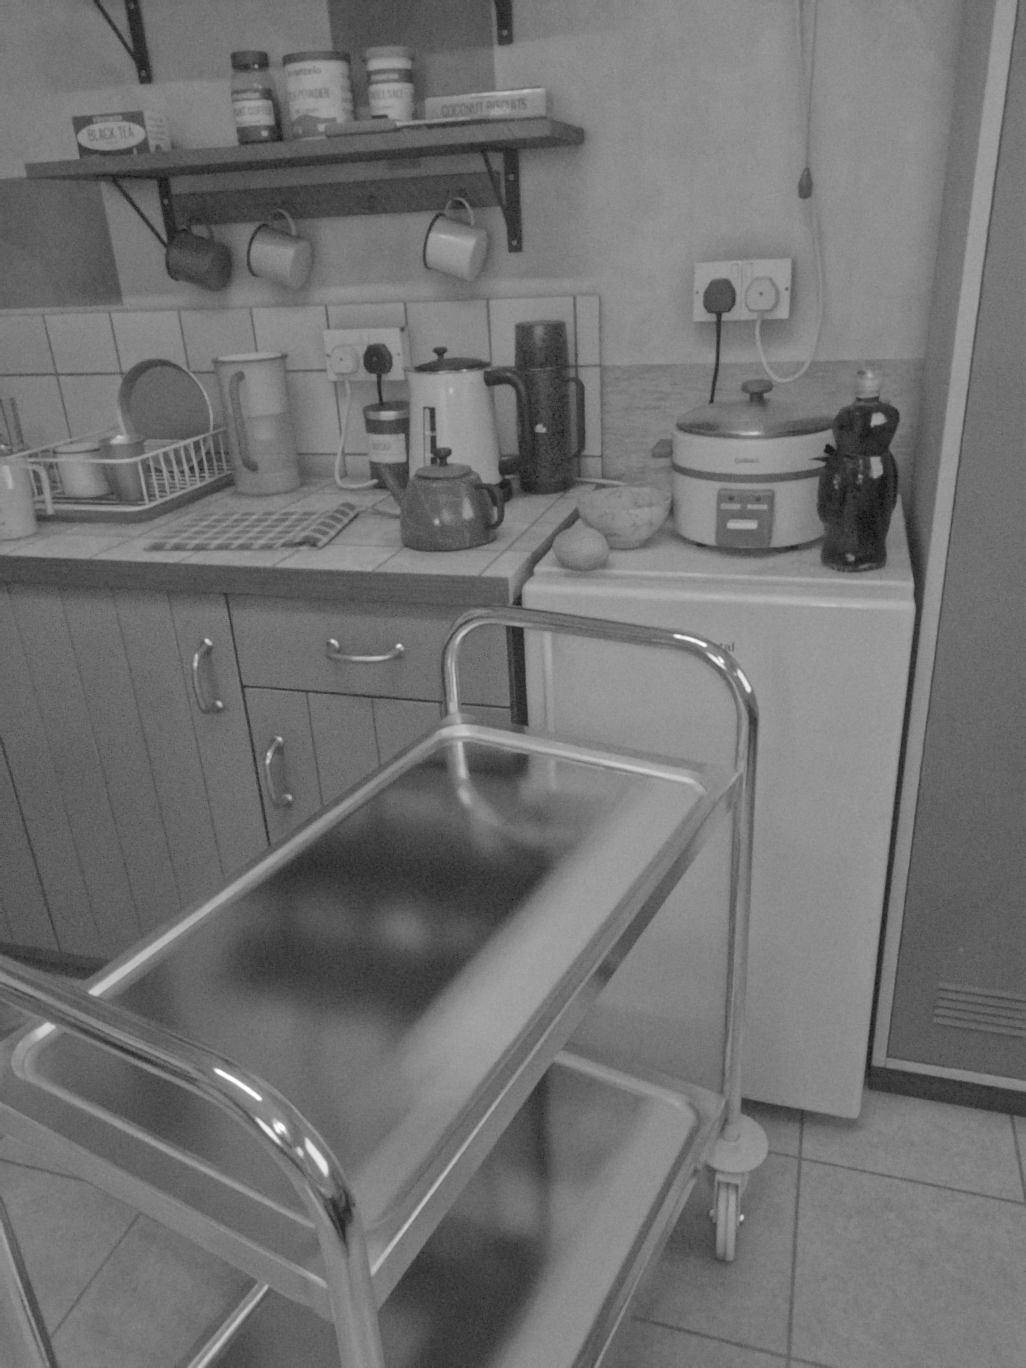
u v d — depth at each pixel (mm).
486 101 1531
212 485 1909
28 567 1541
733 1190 1353
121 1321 1344
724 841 1396
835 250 1564
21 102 1847
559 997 827
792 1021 1482
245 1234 646
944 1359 1246
